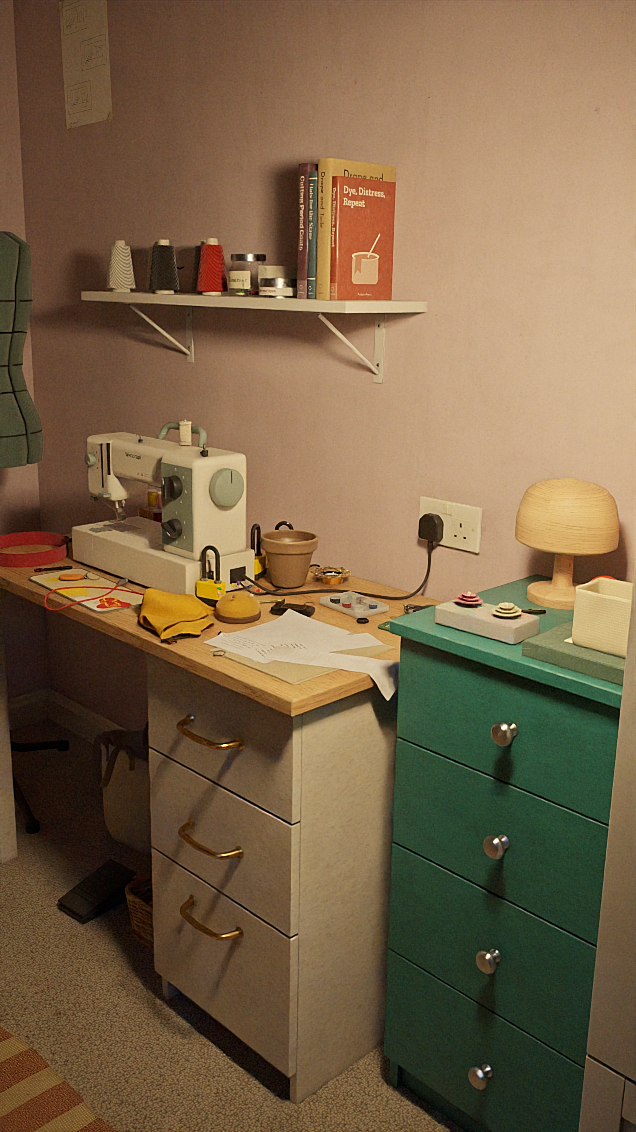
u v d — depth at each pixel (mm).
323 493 2213
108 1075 1805
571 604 1631
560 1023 1475
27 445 2508
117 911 2270
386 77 1909
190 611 1843
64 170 2709
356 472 2133
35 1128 1680
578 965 1434
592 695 1330
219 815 1734
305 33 2033
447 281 1887
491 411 1865
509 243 1780
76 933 2192
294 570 2036
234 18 2166
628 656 1077
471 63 1774
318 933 1696
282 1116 1723
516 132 1734
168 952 1928
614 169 1621
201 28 2244
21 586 2056
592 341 1698
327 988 1742
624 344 1658
